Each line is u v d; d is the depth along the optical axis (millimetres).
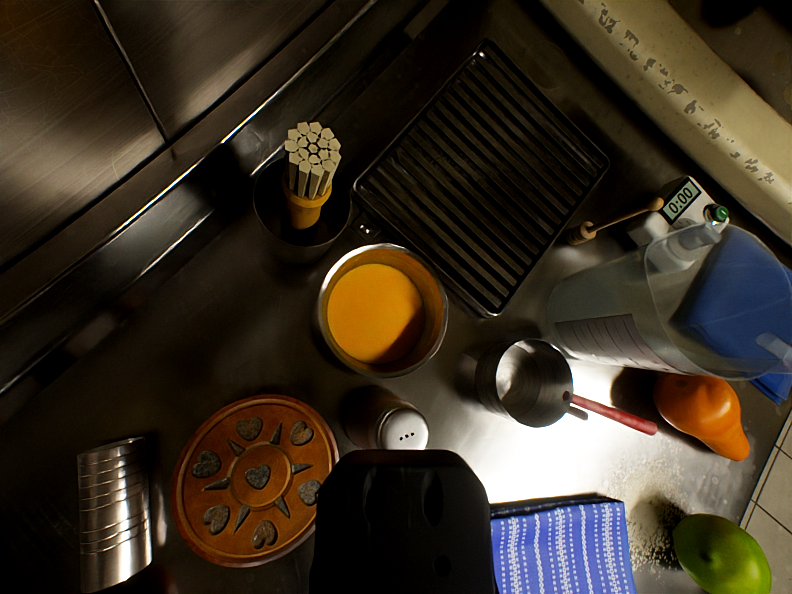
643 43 500
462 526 117
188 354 375
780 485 1638
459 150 473
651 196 540
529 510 427
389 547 116
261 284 399
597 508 440
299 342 401
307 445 312
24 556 333
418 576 115
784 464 1657
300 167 241
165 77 253
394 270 418
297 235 362
